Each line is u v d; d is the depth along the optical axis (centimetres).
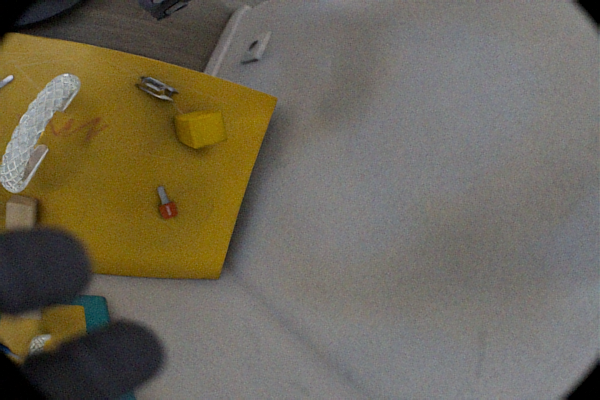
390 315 28.4
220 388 23.7
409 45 31.8
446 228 26.0
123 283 37.1
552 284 17.4
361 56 37.8
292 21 54.1
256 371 28.2
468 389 19.6
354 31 39.6
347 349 31.3
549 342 15.9
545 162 19.6
